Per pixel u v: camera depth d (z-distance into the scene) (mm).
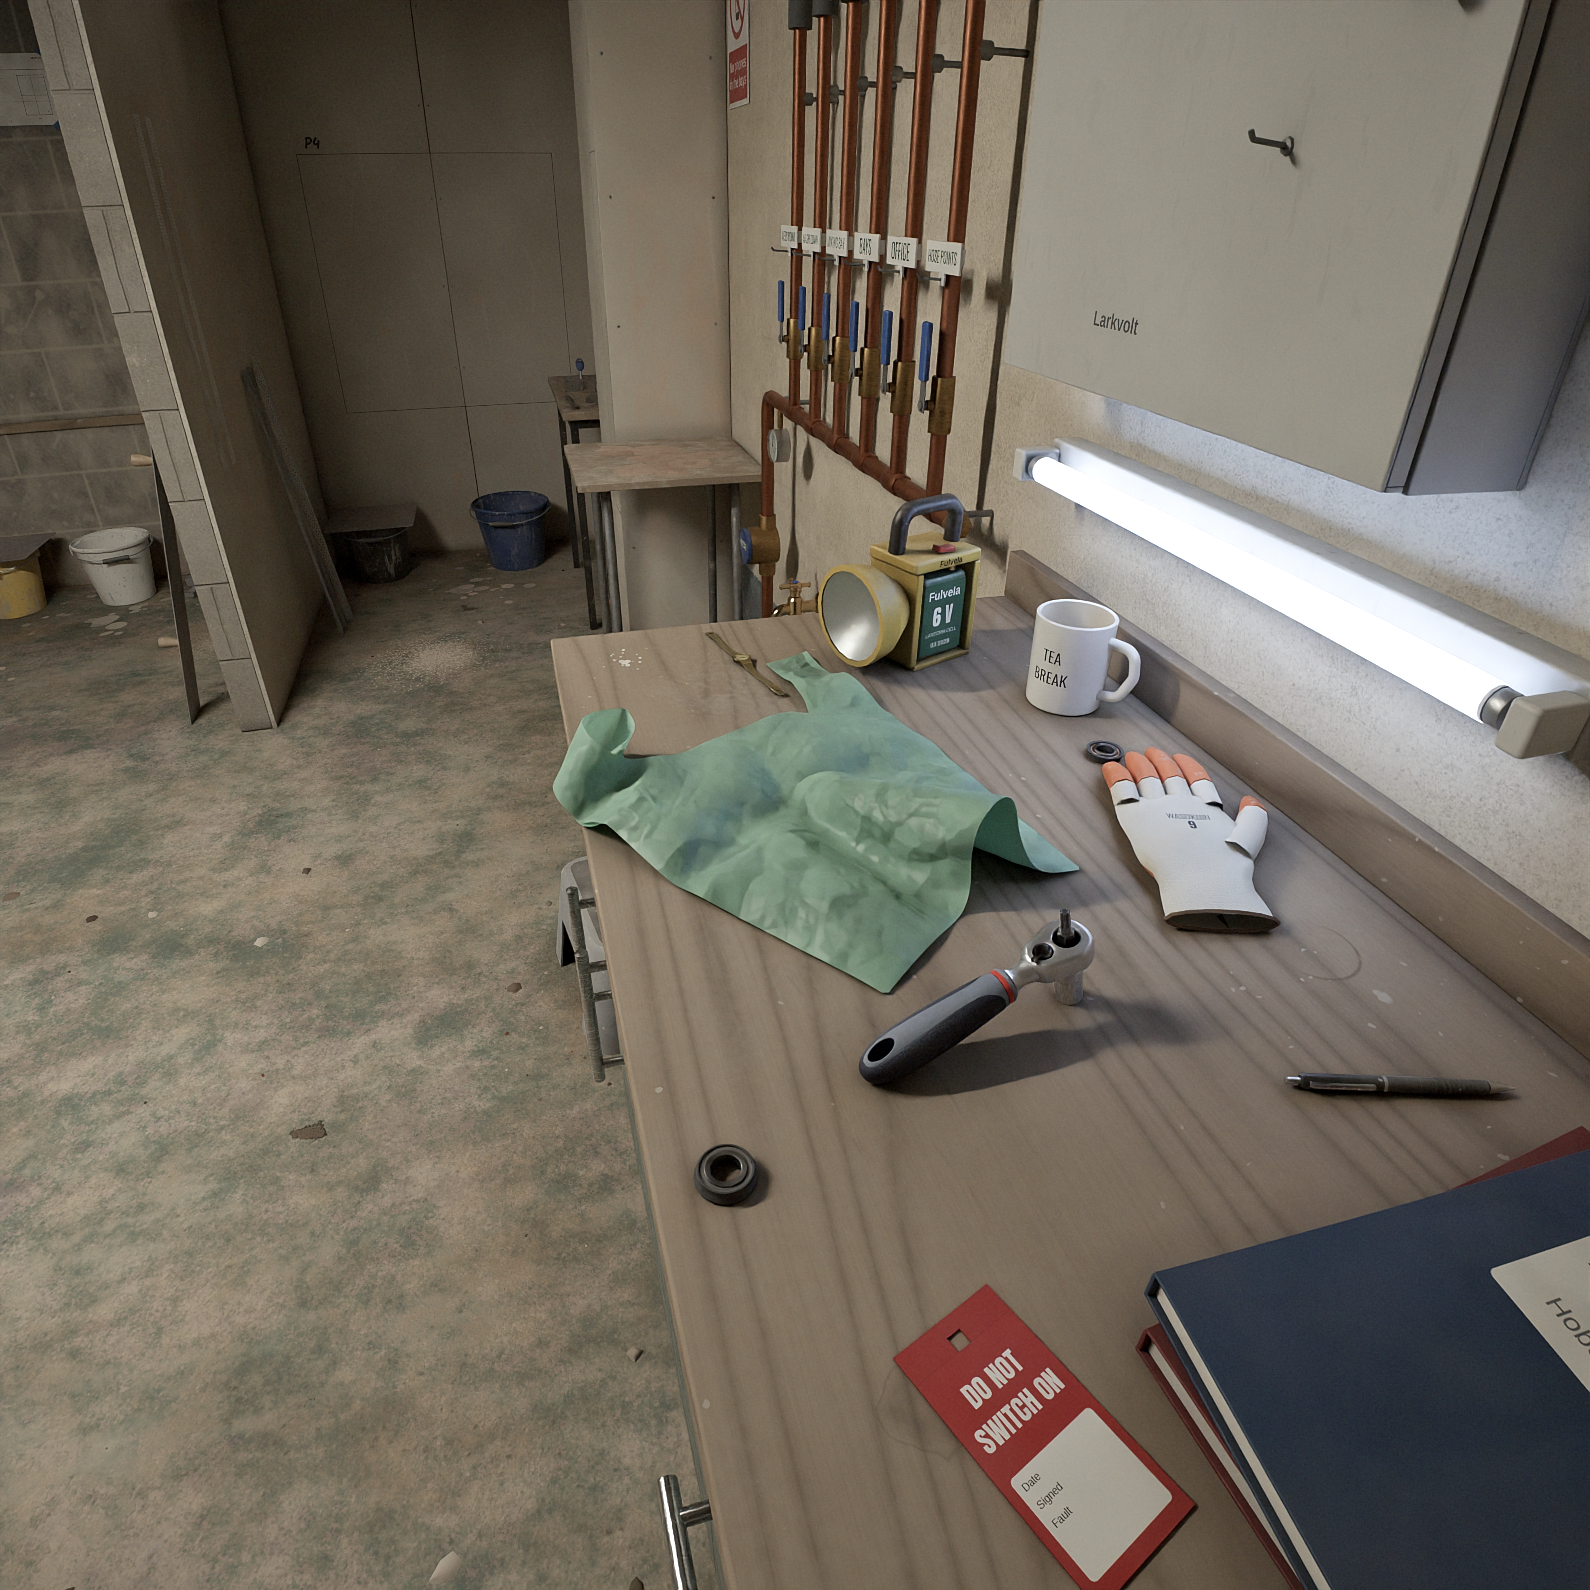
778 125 1891
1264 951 653
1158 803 769
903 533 966
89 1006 1783
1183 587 917
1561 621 569
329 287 3446
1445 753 663
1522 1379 369
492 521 3729
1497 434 550
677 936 659
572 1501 1112
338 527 3574
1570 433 546
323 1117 1585
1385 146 508
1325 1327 391
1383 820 700
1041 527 1154
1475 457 555
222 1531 1065
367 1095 1628
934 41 1102
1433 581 653
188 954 1916
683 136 2246
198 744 2646
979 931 668
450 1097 1629
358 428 3726
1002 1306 439
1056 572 1130
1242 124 604
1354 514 710
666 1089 547
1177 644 938
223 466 2512
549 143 3404
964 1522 363
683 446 2509
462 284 3567
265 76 3062
